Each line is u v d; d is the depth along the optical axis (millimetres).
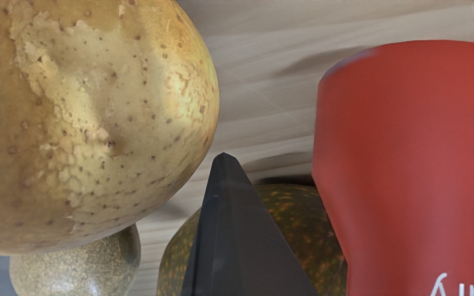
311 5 188
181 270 248
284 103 235
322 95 216
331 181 205
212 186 174
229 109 242
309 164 275
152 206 173
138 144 156
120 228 175
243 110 242
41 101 140
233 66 218
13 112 137
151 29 155
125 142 154
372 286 193
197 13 195
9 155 138
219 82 227
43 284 292
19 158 139
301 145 261
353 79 204
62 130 144
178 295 247
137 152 157
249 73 221
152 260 406
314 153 214
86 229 163
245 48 209
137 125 154
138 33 153
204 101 165
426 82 193
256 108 240
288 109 239
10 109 137
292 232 246
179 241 257
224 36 204
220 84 228
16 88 137
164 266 258
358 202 198
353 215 200
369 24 193
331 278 244
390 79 197
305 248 243
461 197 188
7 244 155
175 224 349
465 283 186
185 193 312
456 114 189
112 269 294
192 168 173
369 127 195
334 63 212
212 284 157
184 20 166
